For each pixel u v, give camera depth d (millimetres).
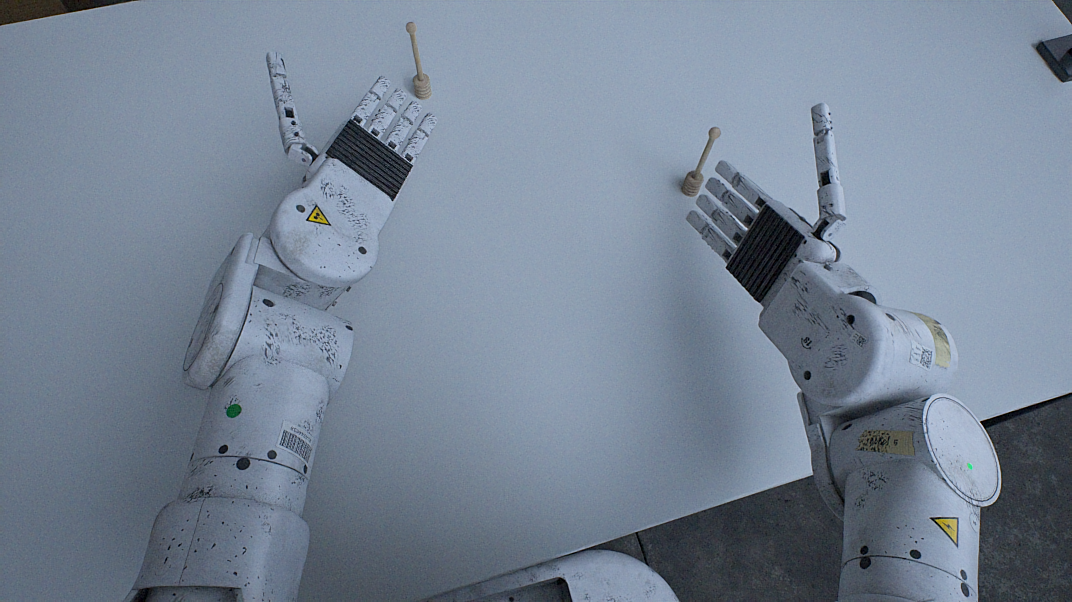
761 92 866
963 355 728
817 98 864
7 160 804
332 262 516
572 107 851
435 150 822
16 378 699
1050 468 1473
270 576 408
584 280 755
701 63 884
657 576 1025
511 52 885
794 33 907
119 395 694
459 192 798
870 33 909
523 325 732
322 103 847
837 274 563
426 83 830
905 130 846
